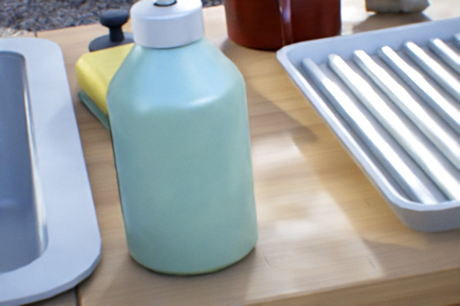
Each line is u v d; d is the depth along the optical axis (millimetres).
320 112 761
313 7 902
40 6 3441
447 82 803
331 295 609
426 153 708
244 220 629
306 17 903
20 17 3349
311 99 779
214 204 612
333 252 638
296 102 823
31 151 849
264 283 617
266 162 743
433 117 772
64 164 746
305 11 900
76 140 778
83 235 662
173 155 596
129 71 600
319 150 752
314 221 671
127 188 620
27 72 896
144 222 620
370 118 779
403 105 777
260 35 910
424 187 687
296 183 714
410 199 676
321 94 821
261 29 907
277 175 726
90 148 784
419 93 800
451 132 749
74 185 719
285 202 694
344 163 732
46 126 802
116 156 621
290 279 618
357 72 851
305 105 817
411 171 706
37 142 780
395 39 881
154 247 623
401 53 877
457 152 706
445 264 618
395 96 791
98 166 759
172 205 608
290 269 627
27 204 974
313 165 734
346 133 726
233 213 620
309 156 745
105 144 788
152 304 608
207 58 599
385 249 637
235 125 606
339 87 830
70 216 684
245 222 630
